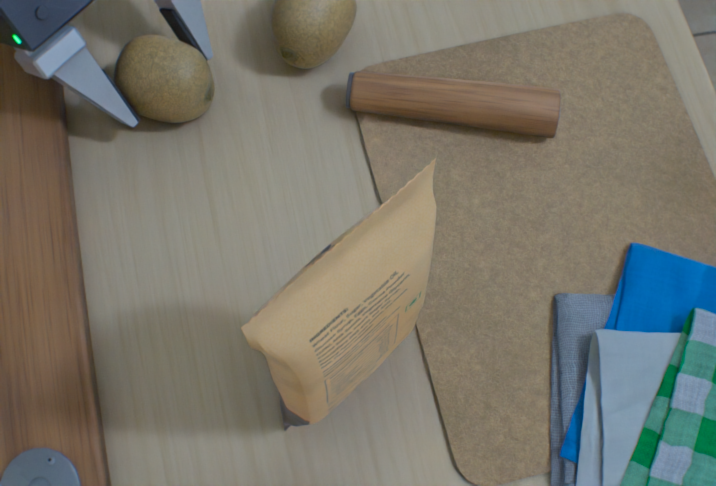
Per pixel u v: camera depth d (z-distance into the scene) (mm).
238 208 482
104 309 464
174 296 467
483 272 468
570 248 472
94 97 454
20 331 446
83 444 428
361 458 440
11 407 434
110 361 456
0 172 474
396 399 449
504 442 439
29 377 438
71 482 420
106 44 516
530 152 490
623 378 433
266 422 446
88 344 448
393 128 494
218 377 453
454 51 510
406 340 459
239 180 488
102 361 456
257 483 436
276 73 509
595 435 429
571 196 481
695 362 432
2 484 419
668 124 496
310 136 496
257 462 439
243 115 500
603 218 477
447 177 485
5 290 453
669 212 478
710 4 1612
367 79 481
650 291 455
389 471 438
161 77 458
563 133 493
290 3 471
